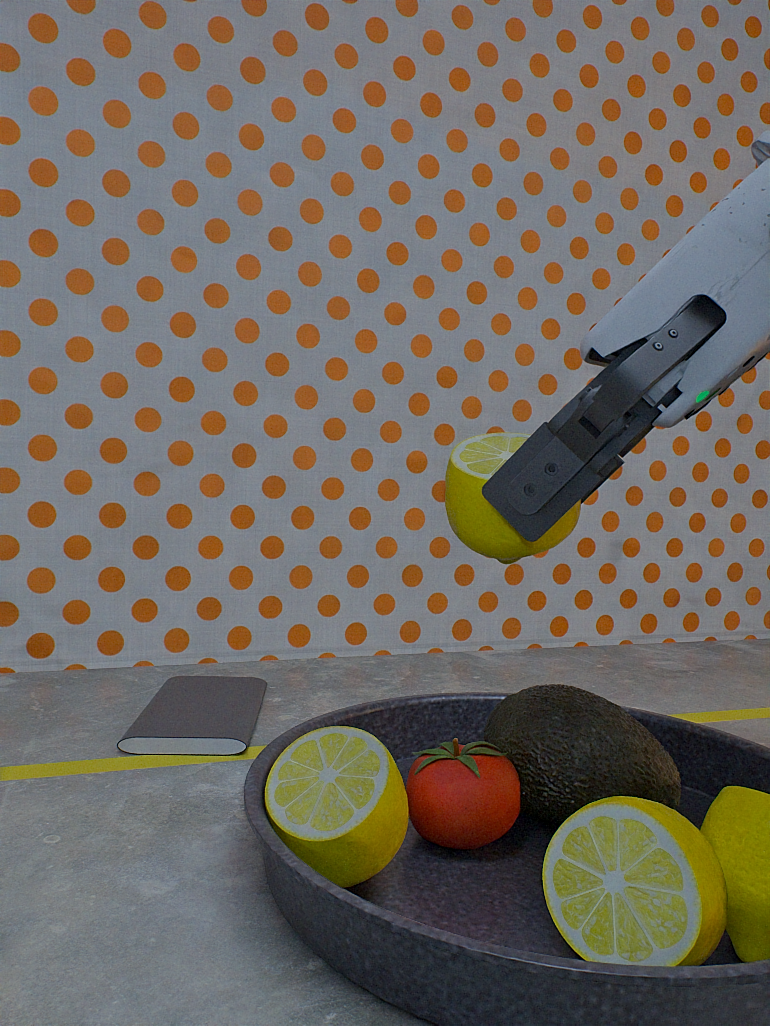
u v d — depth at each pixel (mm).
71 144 657
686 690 693
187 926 322
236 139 697
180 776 469
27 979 287
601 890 290
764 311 279
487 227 778
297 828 332
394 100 739
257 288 712
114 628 695
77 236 663
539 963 244
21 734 529
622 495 849
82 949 305
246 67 696
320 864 330
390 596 774
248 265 708
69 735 529
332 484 747
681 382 291
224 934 317
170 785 456
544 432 323
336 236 731
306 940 307
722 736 463
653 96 825
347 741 361
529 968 245
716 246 281
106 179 667
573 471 314
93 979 288
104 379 677
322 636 755
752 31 857
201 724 524
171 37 675
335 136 724
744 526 904
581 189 807
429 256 761
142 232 678
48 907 332
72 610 683
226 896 344
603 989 247
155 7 669
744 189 280
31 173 649
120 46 663
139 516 694
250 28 694
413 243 755
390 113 739
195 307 697
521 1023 255
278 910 335
